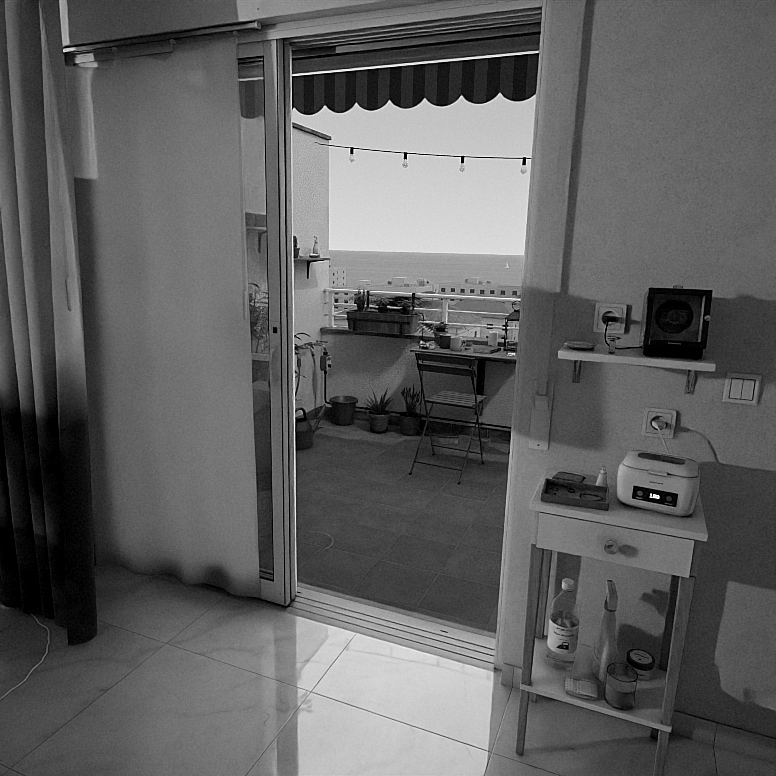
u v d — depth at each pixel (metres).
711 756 1.802
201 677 2.075
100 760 1.732
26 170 1.890
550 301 1.751
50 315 2.020
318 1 1.862
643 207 1.633
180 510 2.532
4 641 2.235
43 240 1.962
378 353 5.055
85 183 2.420
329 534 3.136
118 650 2.202
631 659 1.775
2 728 1.837
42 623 2.346
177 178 2.231
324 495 3.628
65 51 2.291
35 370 2.047
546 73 1.712
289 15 1.915
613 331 1.716
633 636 1.878
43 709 1.915
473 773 1.721
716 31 1.495
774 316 1.567
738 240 1.564
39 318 2.001
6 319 2.082
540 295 1.782
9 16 1.796
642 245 1.652
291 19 1.954
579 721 1.923
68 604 2.152
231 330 2.251
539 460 1.882
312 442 4.529
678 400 1.695
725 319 1.611
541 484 1.725
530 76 2.701
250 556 2.474
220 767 1.720
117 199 2.330
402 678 2.096
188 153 2.185
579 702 1.675
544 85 1.720
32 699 1.956
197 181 2.174
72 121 2.371
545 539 1.603
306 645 2.256
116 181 2.316
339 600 2.545
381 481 3.870
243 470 2.385
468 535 3.164
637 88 1.584
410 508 3.477
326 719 1.905
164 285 2.318
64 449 2.050
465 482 3.890
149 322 2.436
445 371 3.887
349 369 5.190
